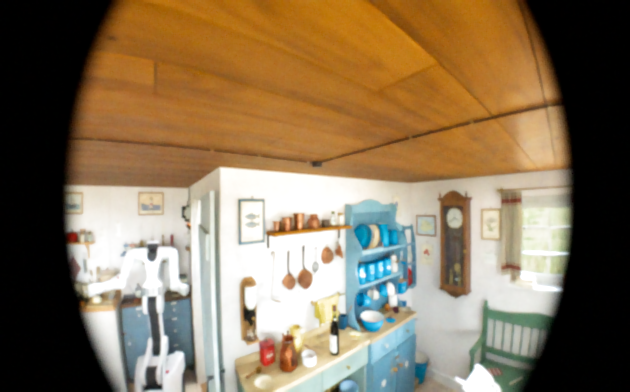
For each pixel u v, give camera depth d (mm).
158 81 447
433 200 2745
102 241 2513
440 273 2506
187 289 2635
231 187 1574
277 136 875
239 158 1264
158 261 2342
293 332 1707
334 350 1669
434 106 610
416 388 2489
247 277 1605
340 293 2124
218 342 1607
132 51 342
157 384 2020
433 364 2665
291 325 1770
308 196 1975
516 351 1927
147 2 257
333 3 289
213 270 1168
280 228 1798
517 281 1969
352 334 1924
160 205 2964
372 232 2149
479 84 478
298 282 1861
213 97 541
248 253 1634
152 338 2290
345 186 2254
